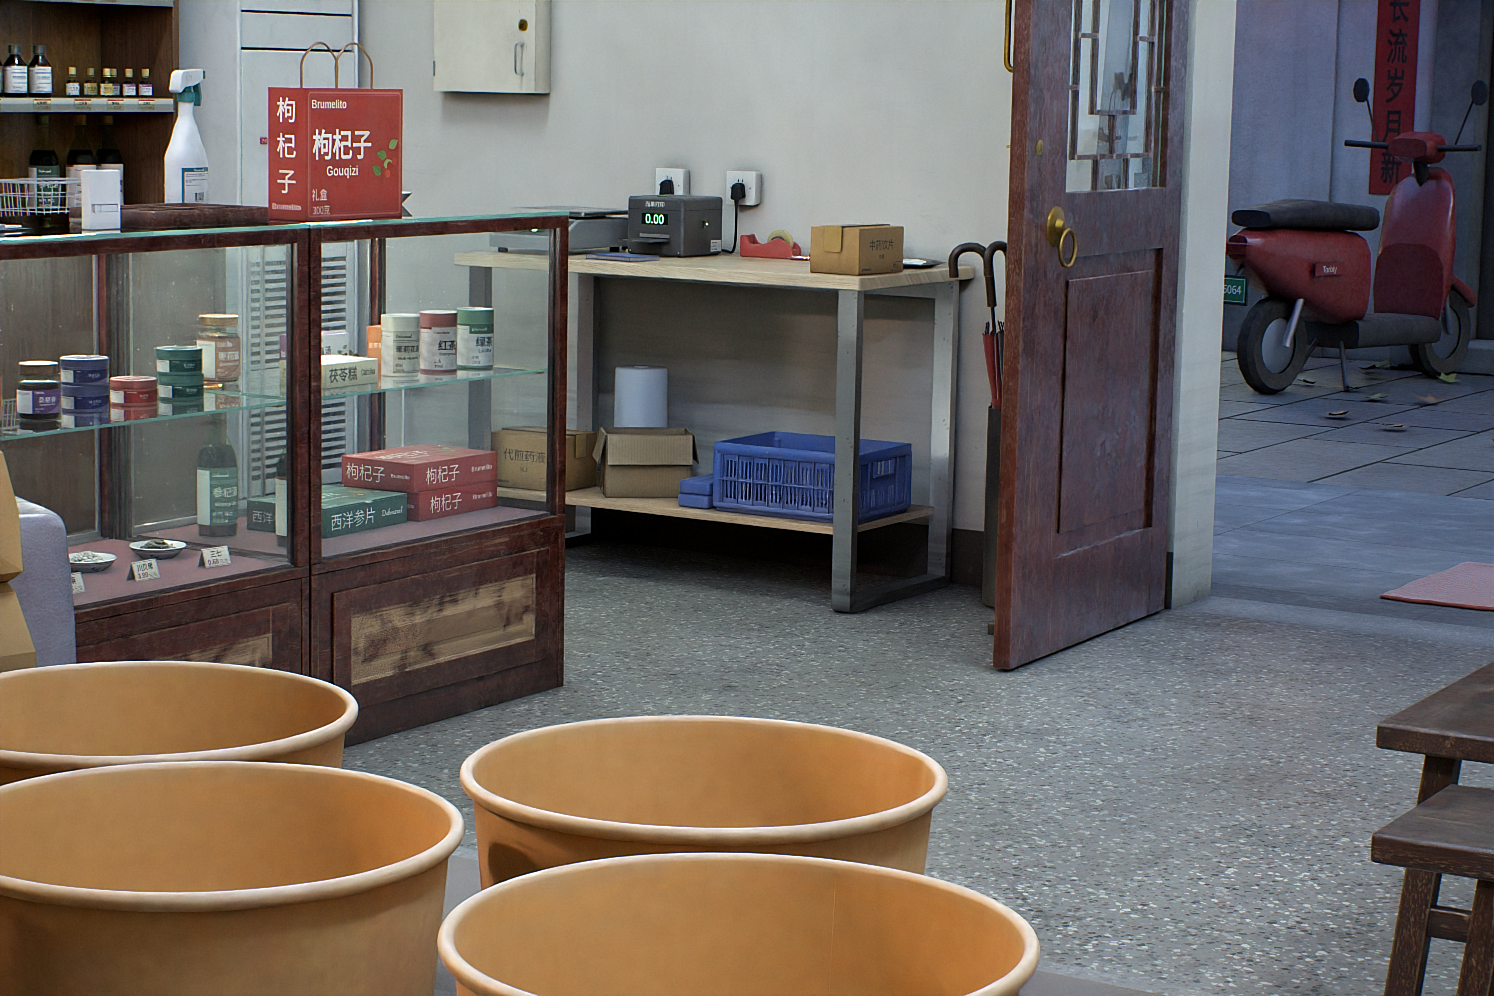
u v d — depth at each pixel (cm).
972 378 727.4
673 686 605.5
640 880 79.3
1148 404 684.2
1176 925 440.5
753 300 758.8
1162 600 700.1
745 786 96.7
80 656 482.3
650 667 624.4
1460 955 427.9
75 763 89.4
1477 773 542.4
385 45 813.4
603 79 775.9
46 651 347.5
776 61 747.0
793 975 79.8
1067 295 636.8
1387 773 541.0
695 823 96.9
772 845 83.1
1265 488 921.6
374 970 78.5
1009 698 600.3
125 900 74.7
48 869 86.9
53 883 87.0
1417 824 323.5
